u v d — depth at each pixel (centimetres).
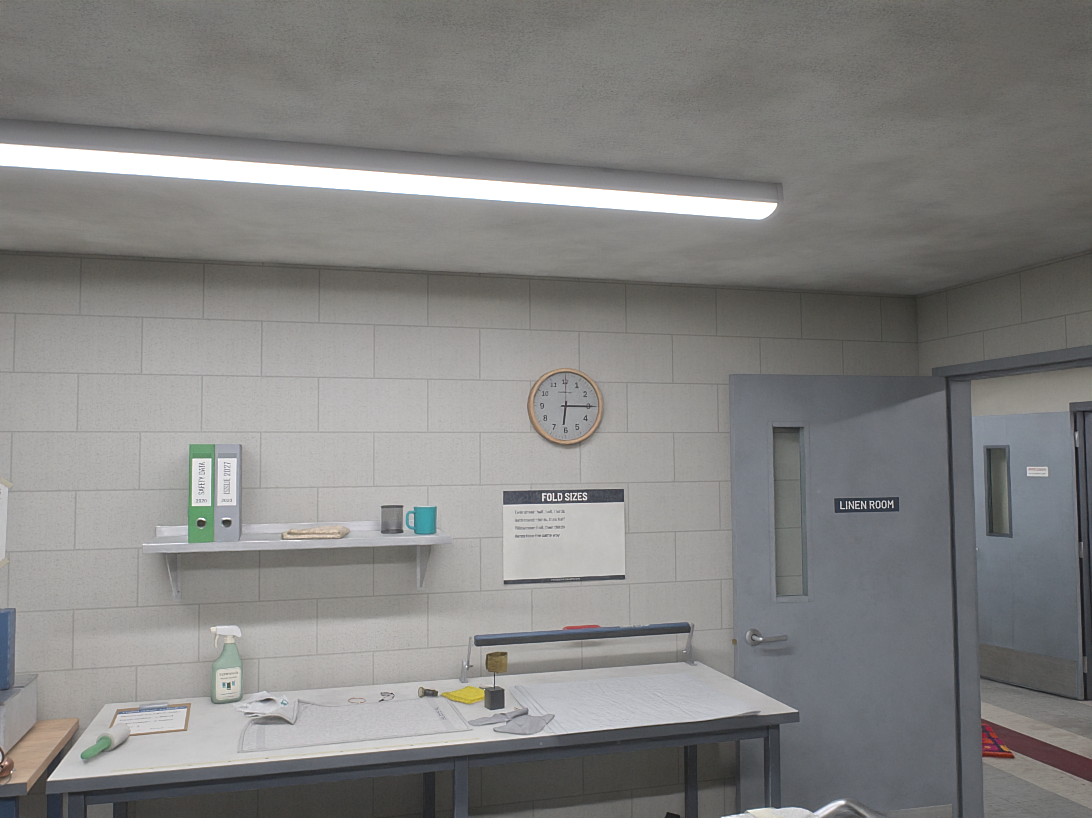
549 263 330.7
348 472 329.1
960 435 385.2
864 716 364.0
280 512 321.8
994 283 356.0
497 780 337.4
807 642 360.8
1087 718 573.4
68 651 300.5
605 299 360.4
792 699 358.0
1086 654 616.8
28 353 302.4
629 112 186.2
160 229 277.3
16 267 302.9
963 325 372.5
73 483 303.9
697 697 300.4
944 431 379.0
